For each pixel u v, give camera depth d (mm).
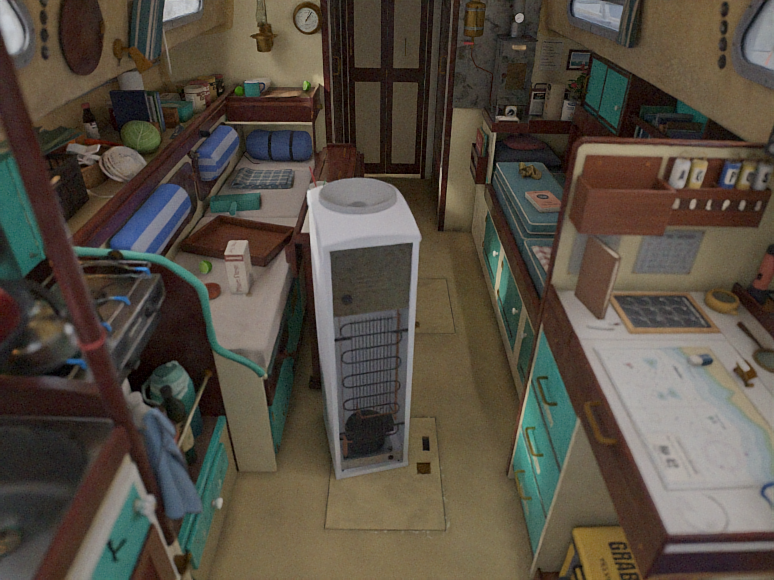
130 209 1729
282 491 1851
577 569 1361
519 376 2243
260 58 2941
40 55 1405
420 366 2409
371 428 1802
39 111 1444
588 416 1082
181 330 1563
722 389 1149
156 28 1917
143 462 989
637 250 1413
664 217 1259
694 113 2076
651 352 1253
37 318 1044
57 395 925
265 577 1595
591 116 2534
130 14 1866
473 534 1724
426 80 3868
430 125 4053
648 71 1870
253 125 3146
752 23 1292
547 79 2999
